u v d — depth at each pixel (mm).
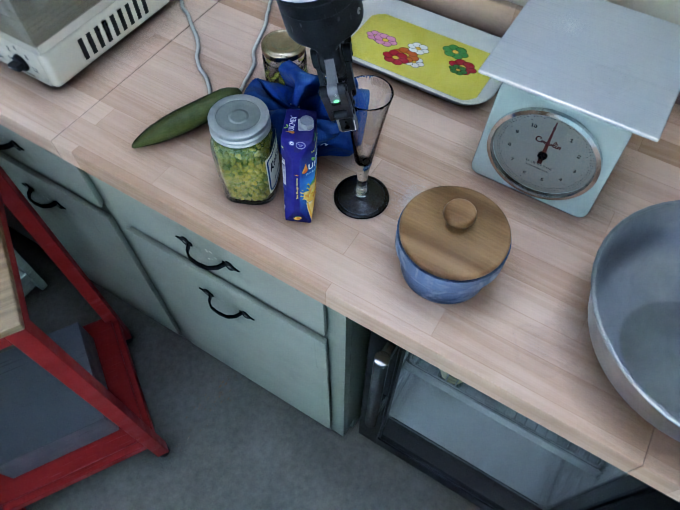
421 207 646
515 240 726
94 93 864
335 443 1446
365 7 964
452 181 777
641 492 757
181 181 774
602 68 617
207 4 984
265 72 851
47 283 1687
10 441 1199
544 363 638
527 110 647
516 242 725
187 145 809
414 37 935
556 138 664
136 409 1339
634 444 591
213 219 740
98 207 1037
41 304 1650
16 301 776
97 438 1292
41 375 1277
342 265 705
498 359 640
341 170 786
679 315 669
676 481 572
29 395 1252
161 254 1000
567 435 622
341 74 543
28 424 1219
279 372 1183
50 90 867
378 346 862
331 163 793
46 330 1606
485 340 652
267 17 958
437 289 627
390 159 798
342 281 692
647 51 633
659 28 654
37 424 1219
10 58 856
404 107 853
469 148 810
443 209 643
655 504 752
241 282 880
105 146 807
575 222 742
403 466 1417
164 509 1361
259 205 753
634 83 605
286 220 740
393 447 1283
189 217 743
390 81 883
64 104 851
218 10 975
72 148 804
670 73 613
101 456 1281
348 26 495
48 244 1145
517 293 685
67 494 1377
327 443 1446
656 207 619
